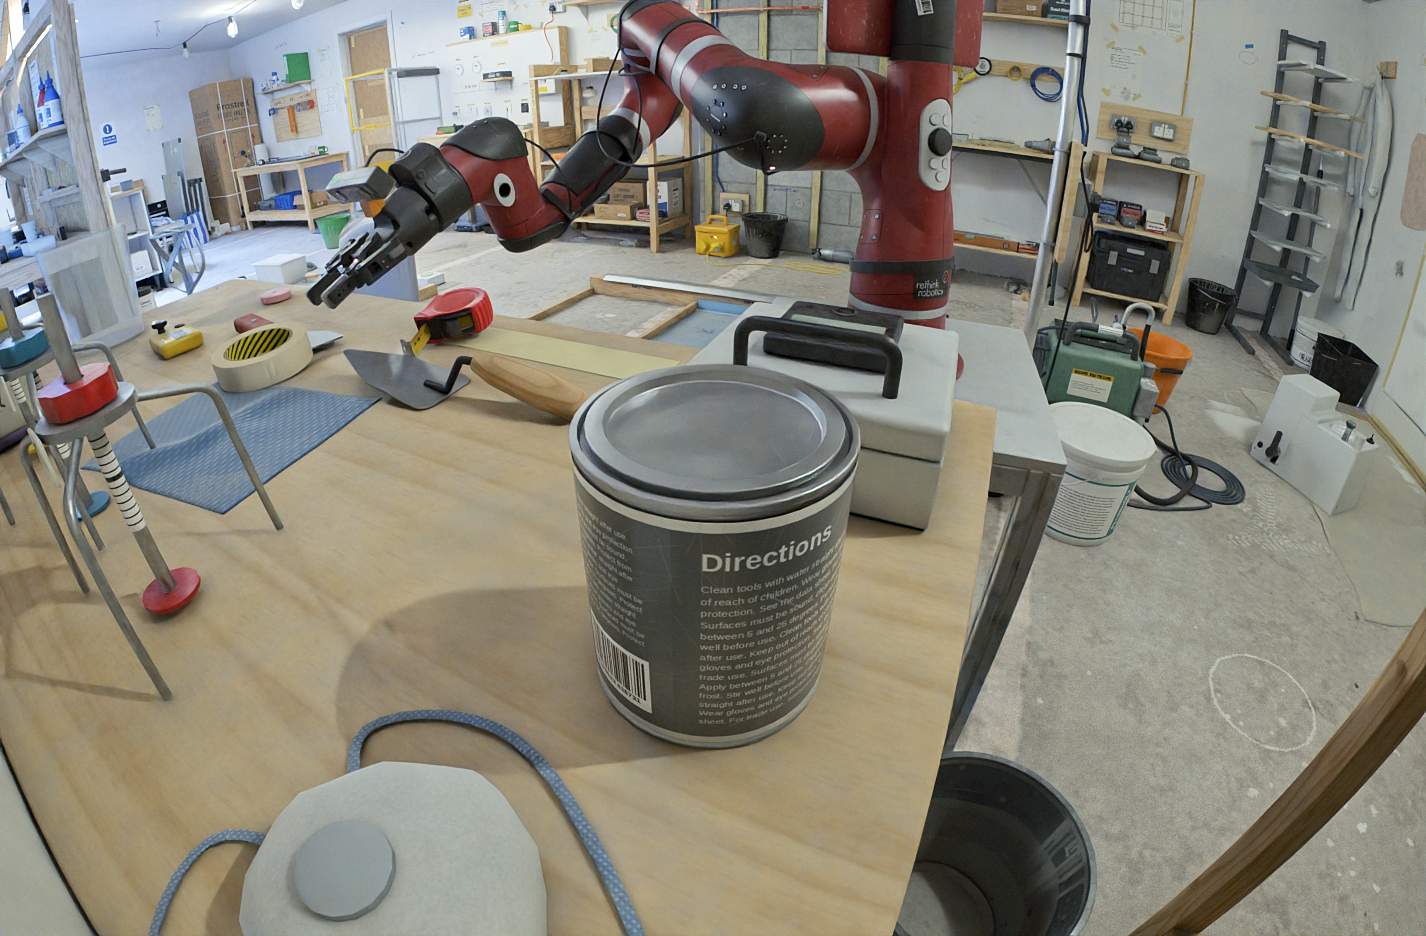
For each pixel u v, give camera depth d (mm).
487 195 783
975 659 789
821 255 4109
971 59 714
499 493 433
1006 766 762
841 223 4078
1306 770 412
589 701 283
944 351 445
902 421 357
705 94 713
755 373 275
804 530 208
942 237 737
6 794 187
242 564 365
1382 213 2066
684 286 3252
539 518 408
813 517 208
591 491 219
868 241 771
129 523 295
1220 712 1034
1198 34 2580
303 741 257
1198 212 3034
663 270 3948
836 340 377
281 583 351
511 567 366
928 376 407
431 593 346
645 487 209
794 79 669
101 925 162
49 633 296
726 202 4344
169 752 241
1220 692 1077
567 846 221
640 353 645
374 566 366
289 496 432
